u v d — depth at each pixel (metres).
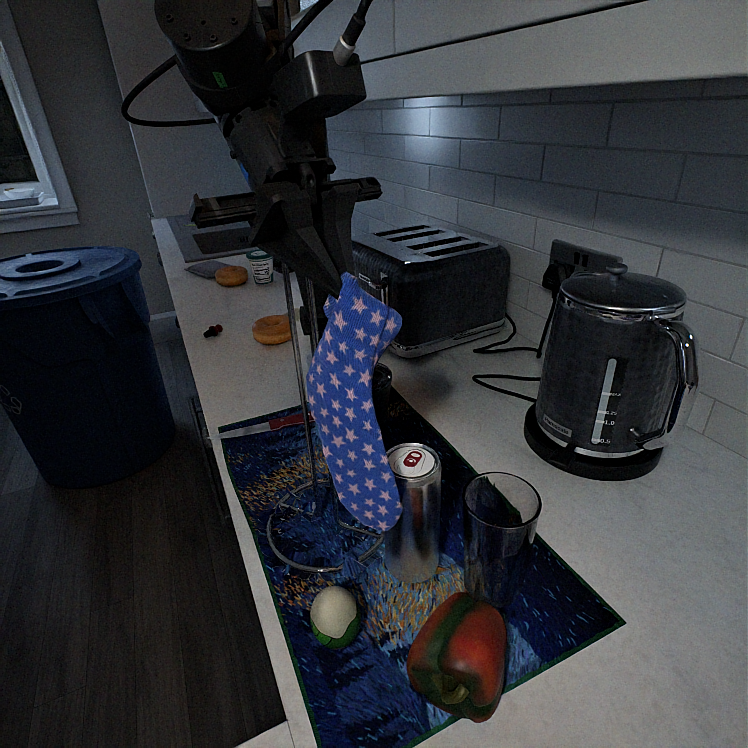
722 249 0.608
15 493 1.998
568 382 0.601
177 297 1.320
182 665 1.343
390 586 0.499
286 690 0.415
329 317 0.373
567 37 0.358
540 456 0.663
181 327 1.133
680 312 0.542
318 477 0.644
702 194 0.613
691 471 0.629
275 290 1.334
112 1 1.940
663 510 0.573
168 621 1.462
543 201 0.861
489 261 0.918
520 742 0.374
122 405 1.921
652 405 0.586
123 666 1.348
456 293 0.908
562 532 0.551
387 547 0.489
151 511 1.871
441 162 1.119
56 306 1.622
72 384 1.768
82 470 1.947
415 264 0.858
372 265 0.930
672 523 0.556
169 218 2.283
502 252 0.932
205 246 2.000
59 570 1.646
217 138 2.303
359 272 0.985
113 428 1.925
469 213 1.068
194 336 1.084
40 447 1.891
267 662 1.340
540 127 0.827
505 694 0.405
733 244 0.595
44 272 1.742
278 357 0.973
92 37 2.473
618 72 0.329
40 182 2.862
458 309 0.927
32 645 1.415
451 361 0.924
